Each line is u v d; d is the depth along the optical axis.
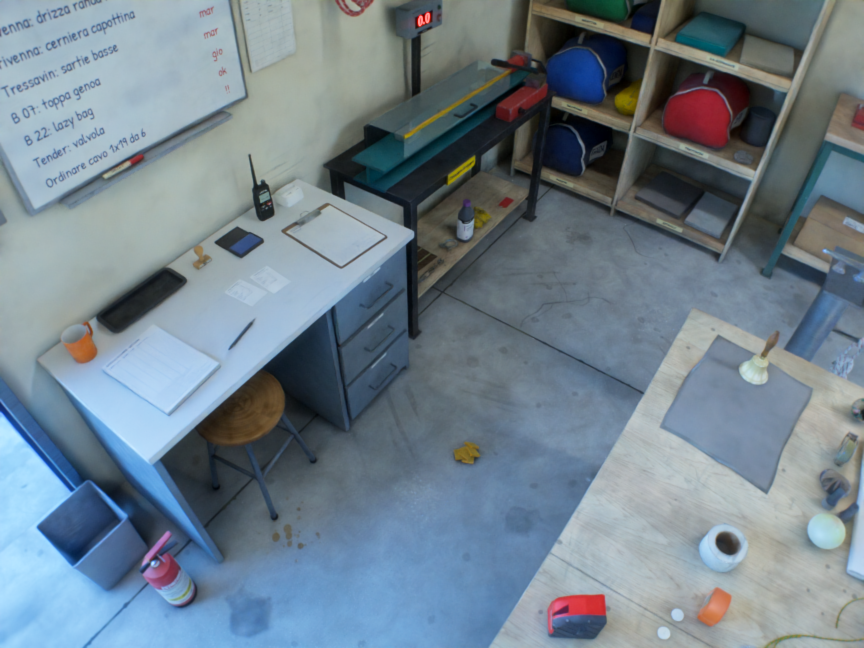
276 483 2.309
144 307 1.858
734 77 3.005
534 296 3.060
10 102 1.316
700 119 2.937
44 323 1.682
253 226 2.150
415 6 2.309
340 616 1.981
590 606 1.065
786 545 1.258
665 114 3.068
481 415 2.565
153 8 1.511
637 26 2.845
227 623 1.939
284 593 2.023
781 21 2.885
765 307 3.083
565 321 2.952
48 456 1.814
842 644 1.111
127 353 1.713
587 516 1.300
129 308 1.853
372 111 2.570
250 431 1.914
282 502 2.257
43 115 1.398
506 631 1.130
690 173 3.731
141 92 1.604
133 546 1.992
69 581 1.988
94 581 1.889
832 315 1.786
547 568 1.219
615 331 2.920
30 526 2.115
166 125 1.727
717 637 1.124
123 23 1.462
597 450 2.468
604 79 3.161
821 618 1.147
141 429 1.559
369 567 2.104
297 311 1.873
